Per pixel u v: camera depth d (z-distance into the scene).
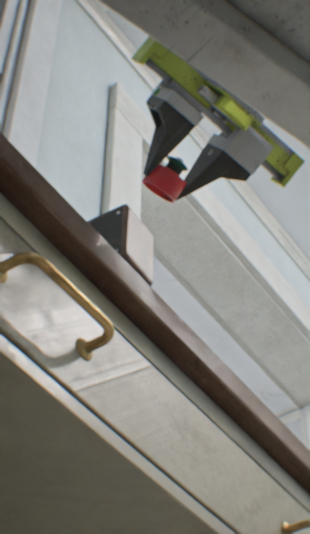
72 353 0.783
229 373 0.969
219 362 0.960
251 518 0.922
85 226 0.848
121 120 2.239
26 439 0.769
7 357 0.709
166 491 0.815
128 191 2.106
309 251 2.941
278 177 0.971
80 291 0.761
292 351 2.765
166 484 0.818
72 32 2.275
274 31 0.679
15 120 1.823
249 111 0.914
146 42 0.900
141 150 2.262
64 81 2.123
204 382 0.947
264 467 0.997
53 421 0.754
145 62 0.895
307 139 0.693
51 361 0.753
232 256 2.535
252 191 2.789
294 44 0.686
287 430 1.032
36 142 1.856
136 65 2.504
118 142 2.172
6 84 1.894
